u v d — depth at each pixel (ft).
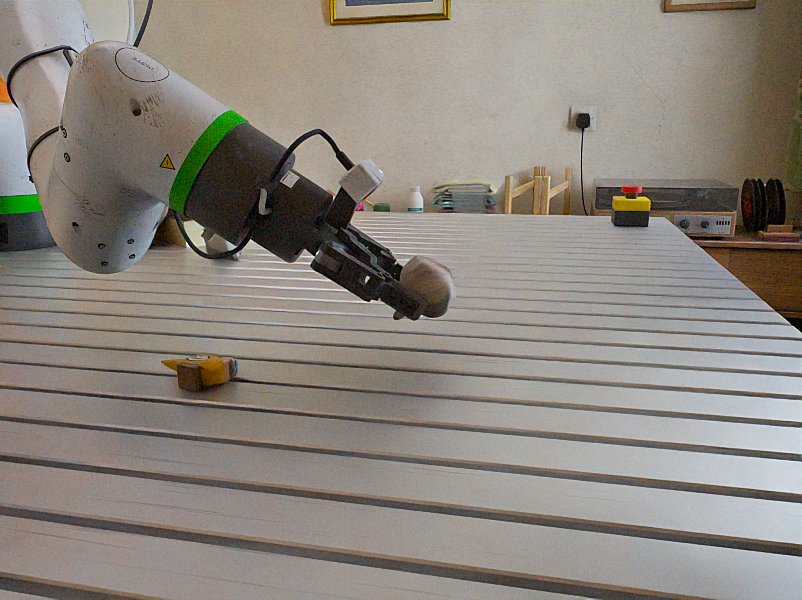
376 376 1.830
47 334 2.230
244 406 1.653
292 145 1.731
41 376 1.856
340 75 8.235
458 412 1.597
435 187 7.460
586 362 1.945
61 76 2.262
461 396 1.699
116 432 1.551
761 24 6.985
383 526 1.149
